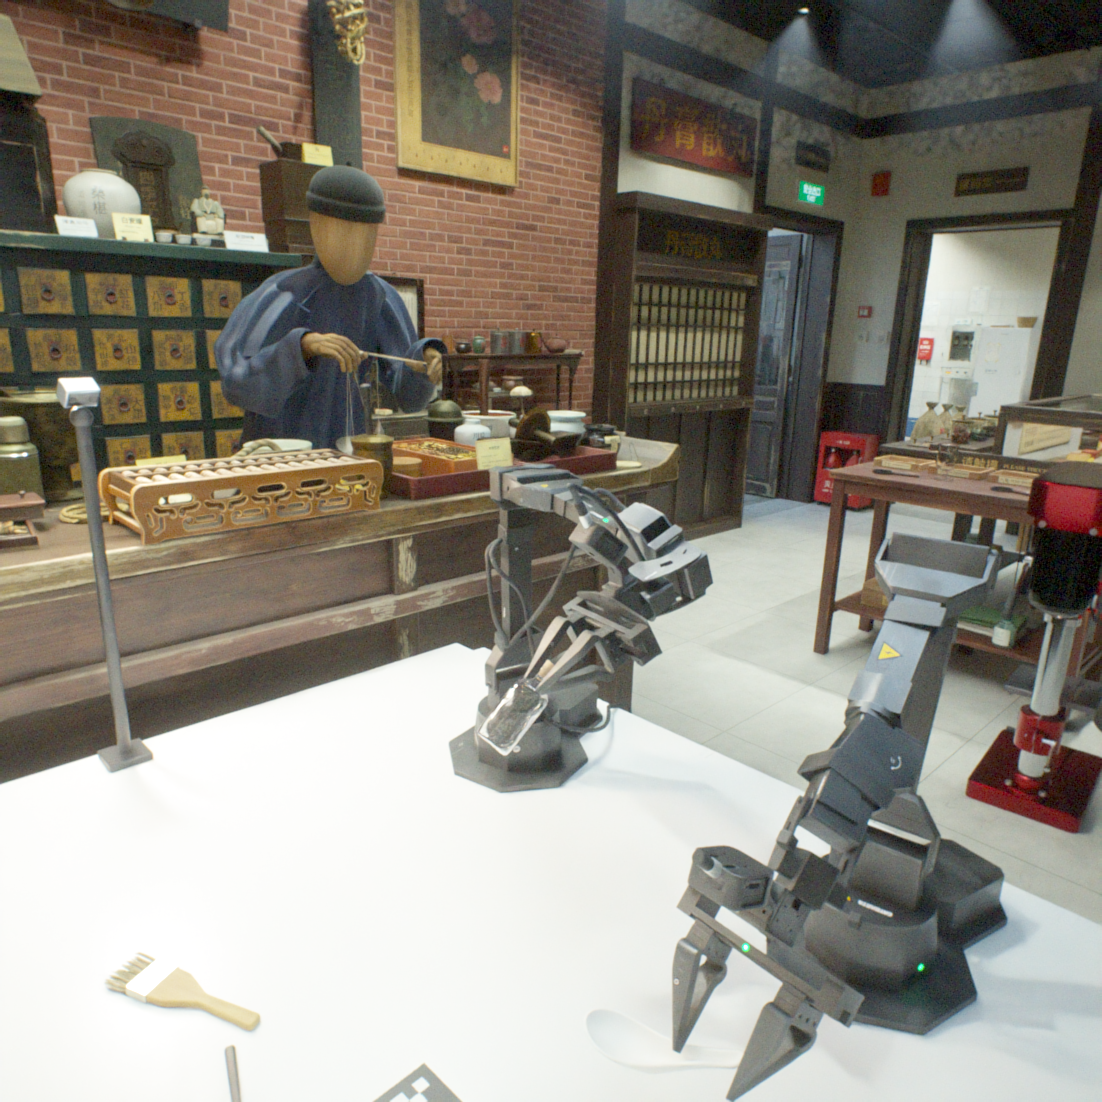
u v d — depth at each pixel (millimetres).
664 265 4579
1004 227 5571
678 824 1089
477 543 1831
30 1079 704
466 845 1034
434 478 1700
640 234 4520
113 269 2376
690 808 1126
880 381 6226
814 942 849
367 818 1085
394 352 2379
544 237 4114
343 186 1962
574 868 995
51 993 793
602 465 2061
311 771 1194
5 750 1254
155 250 2406
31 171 2253
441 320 3793
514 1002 796
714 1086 713
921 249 5982
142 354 2479
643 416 4877
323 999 794
